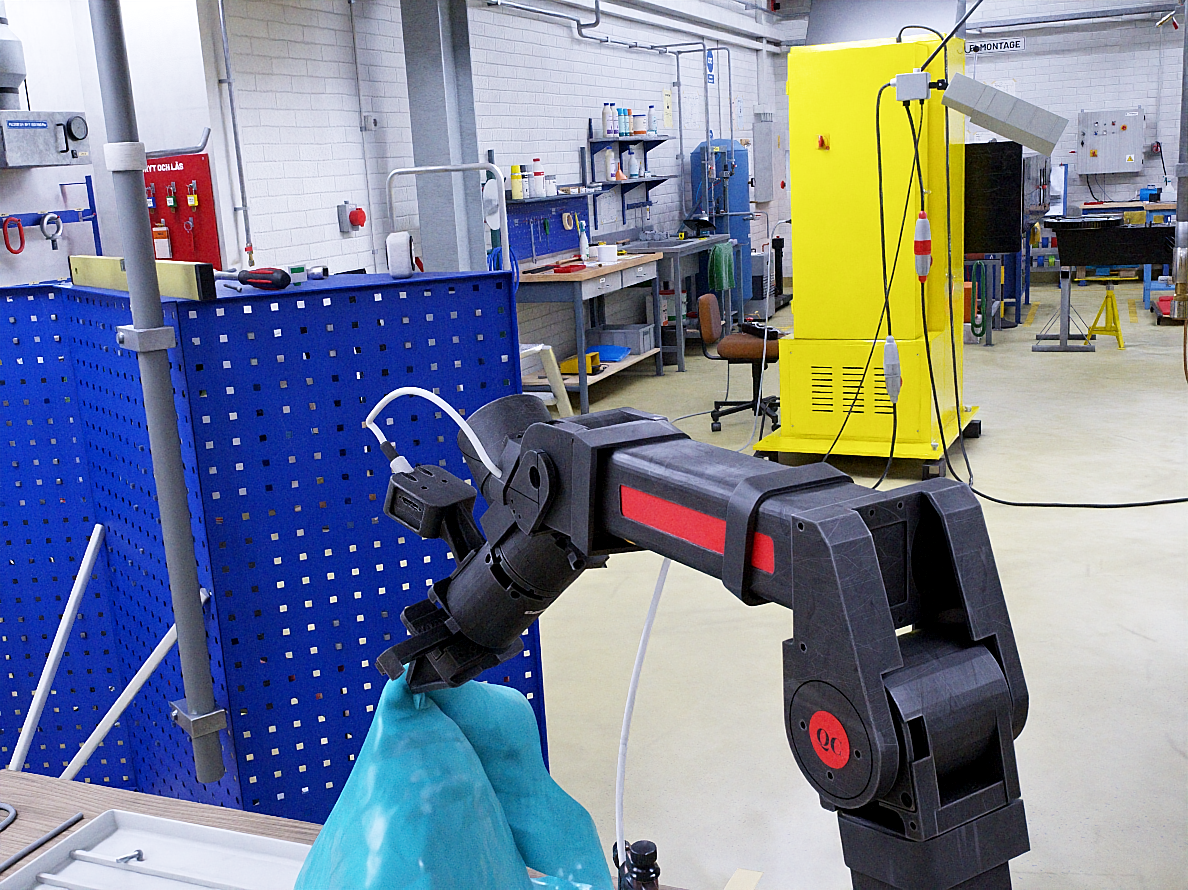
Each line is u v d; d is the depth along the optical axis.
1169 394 7.079
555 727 3.341
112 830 1.187
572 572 0.744
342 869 0.796
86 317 2.101
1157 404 6.839
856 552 0.479
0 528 2.312
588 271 7.358
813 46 5.823
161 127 5.142
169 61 5.053
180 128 5.107
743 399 7.671
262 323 1.784
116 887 1.091
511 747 0.919
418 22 5.768
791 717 0.511
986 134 12.823
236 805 1.929
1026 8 12.418
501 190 4.779
